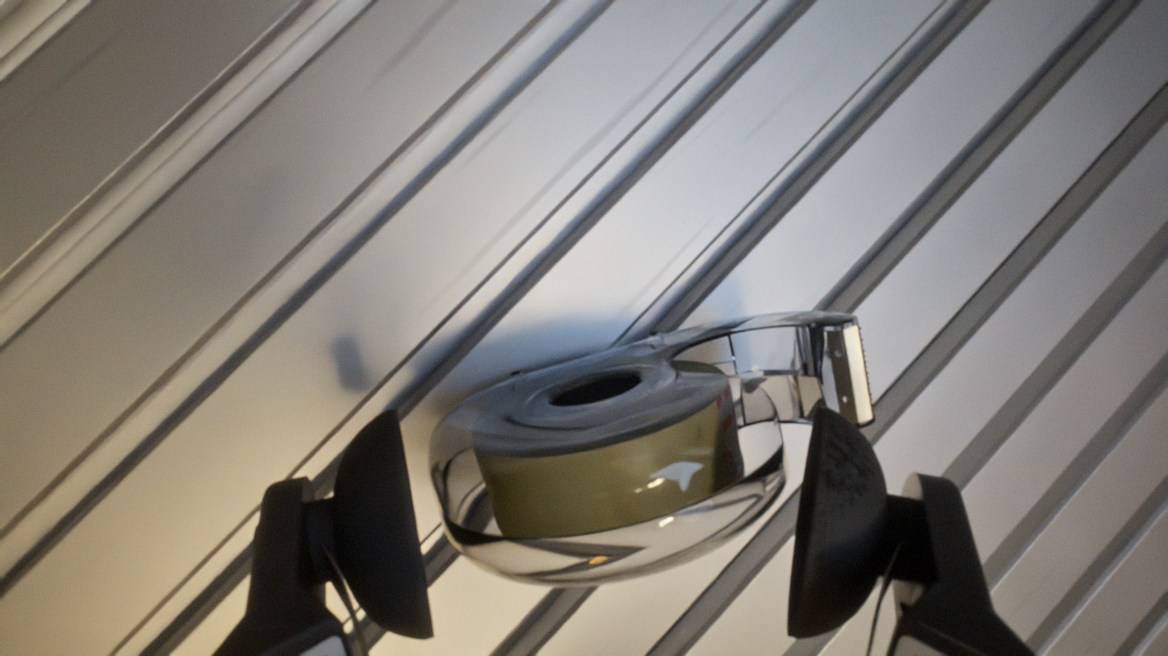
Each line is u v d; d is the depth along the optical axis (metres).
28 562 0.157
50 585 0.148
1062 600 0.232
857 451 0.100
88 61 0.137
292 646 0.076
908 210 0.204
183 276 0.147
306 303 0.153
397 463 0.097
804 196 0.181
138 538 0.151
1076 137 0.201
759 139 0.176
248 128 0.146
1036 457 0.213
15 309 0.150
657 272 0.174
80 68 0.137
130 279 0.144
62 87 0.137
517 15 0.157
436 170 0.158
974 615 0.078
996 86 0.192
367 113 0.152
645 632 0.186
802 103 0.178
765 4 0.184
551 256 0.173
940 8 0.198
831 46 0.178
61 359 0.143
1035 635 0.230
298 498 0.100
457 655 0.173
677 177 0.172
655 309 0.188
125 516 0.150
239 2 0.143
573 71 0.162
